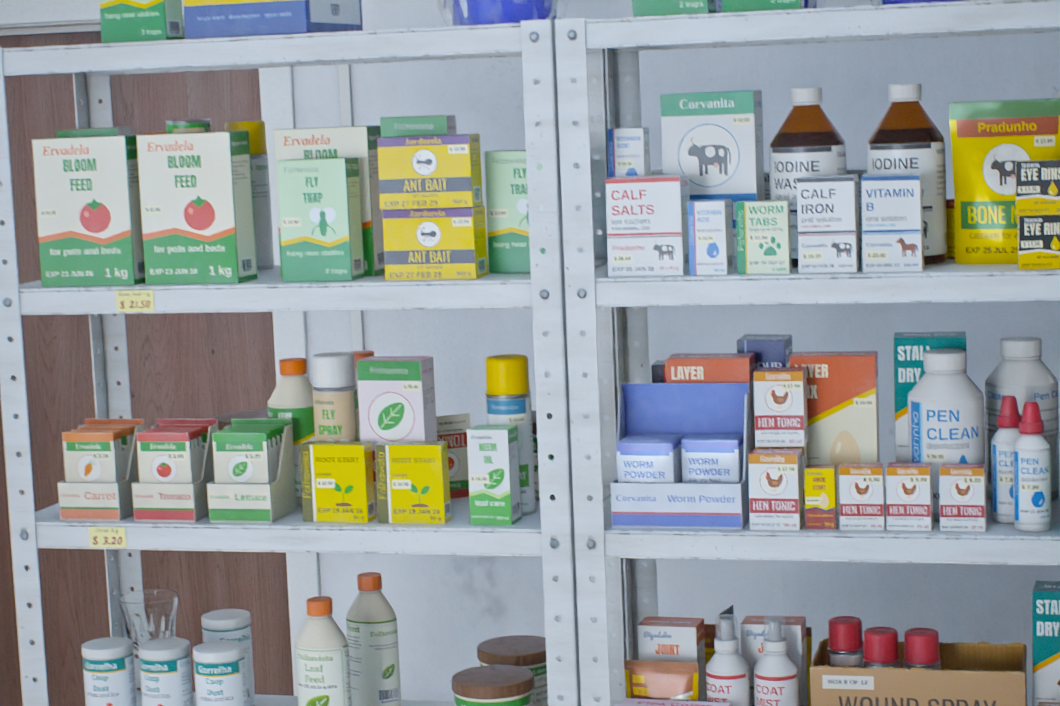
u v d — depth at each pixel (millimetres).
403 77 4090
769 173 2695
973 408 2523
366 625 2864
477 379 4132
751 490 2534
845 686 2620
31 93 4411
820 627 4024
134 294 2687
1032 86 3796
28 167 4435
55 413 4494
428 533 2630
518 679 2683
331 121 4139
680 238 2527
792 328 3963
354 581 4254
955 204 2530
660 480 2568
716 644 2635
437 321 4138
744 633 2678
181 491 2722
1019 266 2426
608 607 2895
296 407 2785
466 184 2583
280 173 2645
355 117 4125
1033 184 2411
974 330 3878
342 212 2631
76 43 4371
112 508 2750
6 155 2705
